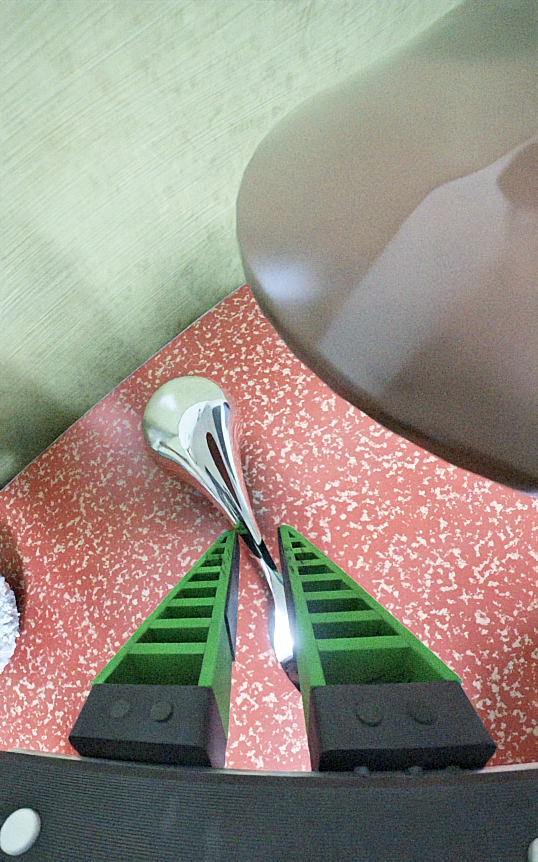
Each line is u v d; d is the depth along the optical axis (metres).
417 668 0.060
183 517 0.159
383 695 0.053
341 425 0.150
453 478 0.134
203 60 0.100
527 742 0.109
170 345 0.182
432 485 0.136
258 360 0.167
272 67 0.113
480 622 0.122
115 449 0.176
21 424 0.197
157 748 0.053
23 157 0.098
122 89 0.096
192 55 0.097
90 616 0.161
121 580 0.161
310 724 0.060
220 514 0.155
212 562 0.113
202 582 0.098
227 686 0.079
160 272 0.173
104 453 0.178
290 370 0.162
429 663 0.057
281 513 0.149
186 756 0.053
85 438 0.183
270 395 0.161
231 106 0.120
